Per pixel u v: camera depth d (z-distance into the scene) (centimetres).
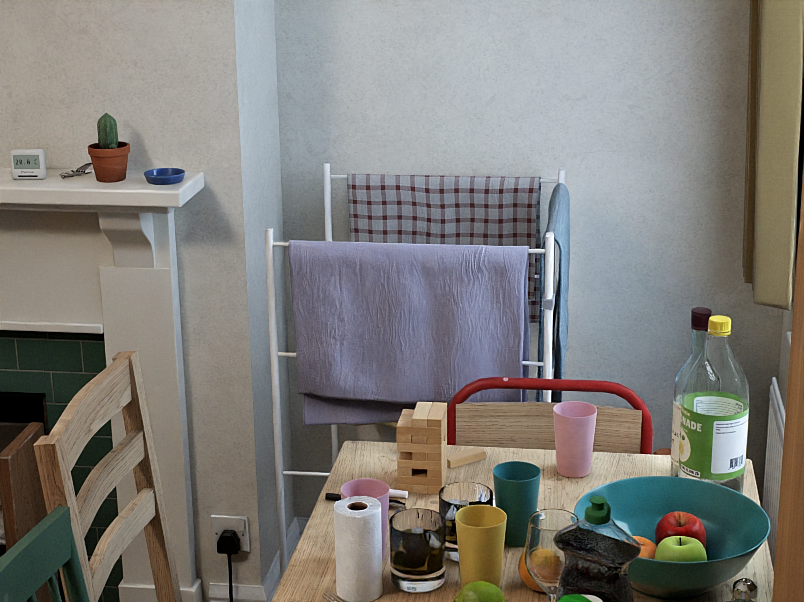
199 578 334.2
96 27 298.1
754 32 297.3
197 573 333.9
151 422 318.8
